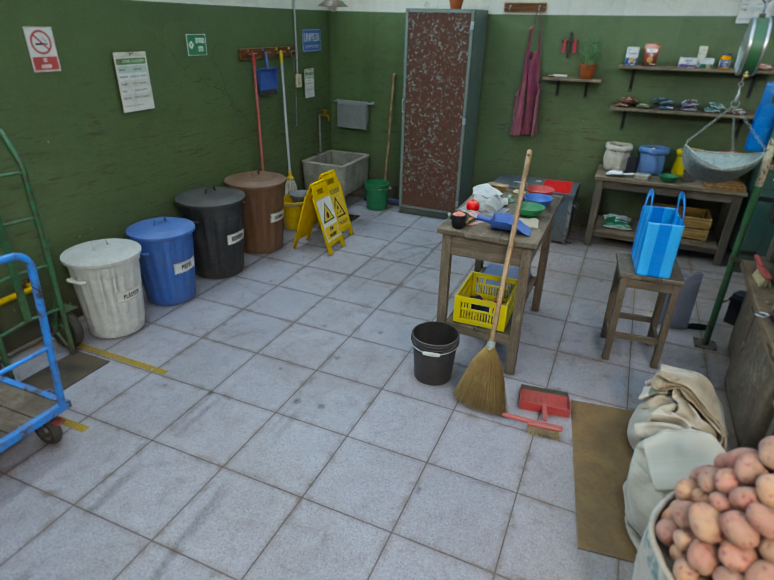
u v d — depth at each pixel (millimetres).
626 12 4481
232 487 2280
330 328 3454
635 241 3126
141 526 2104
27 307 2843
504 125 5209
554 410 2732
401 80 5440
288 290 3920
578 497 2272
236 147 4584
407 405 2784
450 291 3966
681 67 4333
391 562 1985
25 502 2200
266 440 2533
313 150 5722
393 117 5625
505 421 2692
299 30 5088
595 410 2781
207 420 2649
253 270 4214
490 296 3317
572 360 3193
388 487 2297
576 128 4966
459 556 2014
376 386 2921
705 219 4478
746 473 1360
